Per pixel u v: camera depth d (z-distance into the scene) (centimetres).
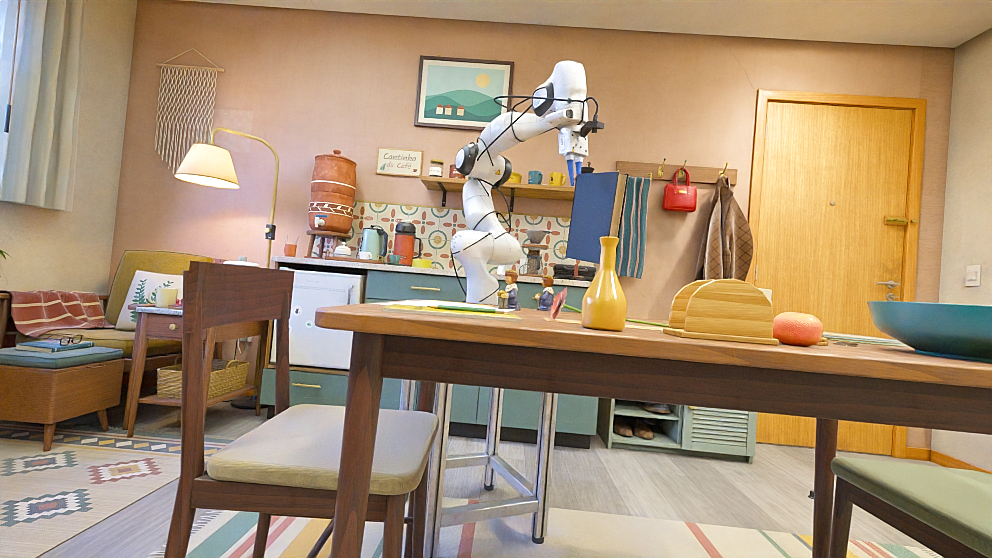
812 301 270.6
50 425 179.3
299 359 231.5
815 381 61.9
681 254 273.7
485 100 279.2
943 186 269.9
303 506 76.2
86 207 266.6
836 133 273.1
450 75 280.4
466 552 132.4
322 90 284.1
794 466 234.0
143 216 285.5
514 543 139.3
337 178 254.4
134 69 288.5
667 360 62.7
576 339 57.2
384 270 234.0
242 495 76.0
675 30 272.1
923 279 268.7
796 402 61.9
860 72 273.5
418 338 63.9
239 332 220.1
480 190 159.8
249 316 100.0
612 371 62.9
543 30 280.6
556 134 278.4
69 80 237.3
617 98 277.9
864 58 273.7
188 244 284.0
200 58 287.3
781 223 272.5
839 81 273.8
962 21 245.5
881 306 72.9
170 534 75.2
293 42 285.7
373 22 284.4
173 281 250.0
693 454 236.6
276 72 285.4
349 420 62.6
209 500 75.9
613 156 276.9
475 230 159.5
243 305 97.4
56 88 236.5
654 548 143.4
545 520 140.7
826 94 272.3
